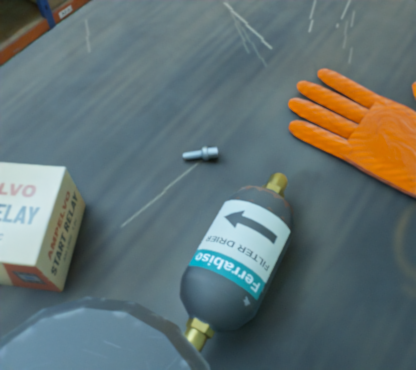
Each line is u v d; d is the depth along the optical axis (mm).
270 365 293
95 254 340
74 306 101
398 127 388
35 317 101
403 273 328
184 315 313
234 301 267
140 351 94
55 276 307
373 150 375
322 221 354
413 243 342
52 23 1854
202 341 271
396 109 403
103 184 377
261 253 283
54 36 490
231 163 387
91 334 96
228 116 418
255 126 410
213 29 491
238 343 302
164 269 333
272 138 402
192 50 471
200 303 270
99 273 332
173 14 507
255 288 276
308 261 335
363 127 390
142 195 370
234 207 302
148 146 399
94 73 453
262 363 294
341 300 317
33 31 1791
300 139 401
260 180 377
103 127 412
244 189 318
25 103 432
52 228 297
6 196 301
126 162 389
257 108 423
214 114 419
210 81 444
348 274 329
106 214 360
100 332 96
